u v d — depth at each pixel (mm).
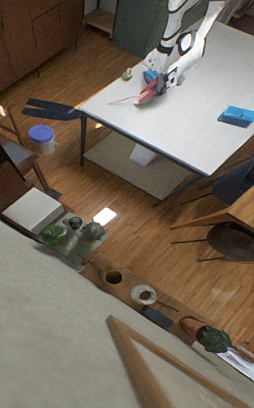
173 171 1603
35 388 92
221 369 604
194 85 1161
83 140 1431
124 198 1790
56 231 633
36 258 492
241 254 1063
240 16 2283
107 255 1658
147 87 1041
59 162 1884
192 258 1652
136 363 168
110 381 139
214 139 1065
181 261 1645
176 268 1631
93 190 1810
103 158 1633
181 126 1087
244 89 1153
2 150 334
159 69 1169
